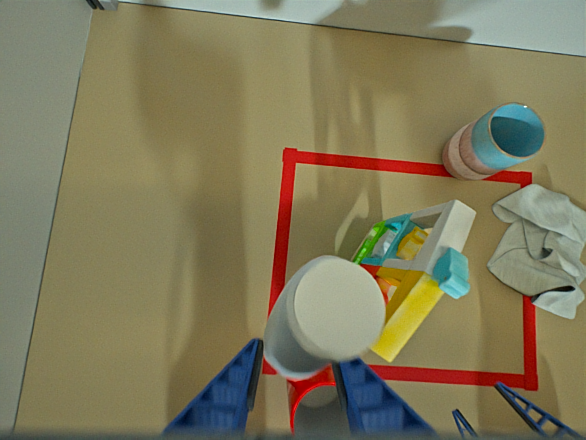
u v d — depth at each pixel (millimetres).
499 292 390
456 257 183
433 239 205
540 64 436
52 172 362
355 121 408
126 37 405
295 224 386
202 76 404
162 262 370
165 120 393
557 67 437
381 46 425
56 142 364
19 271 327
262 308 370
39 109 335
